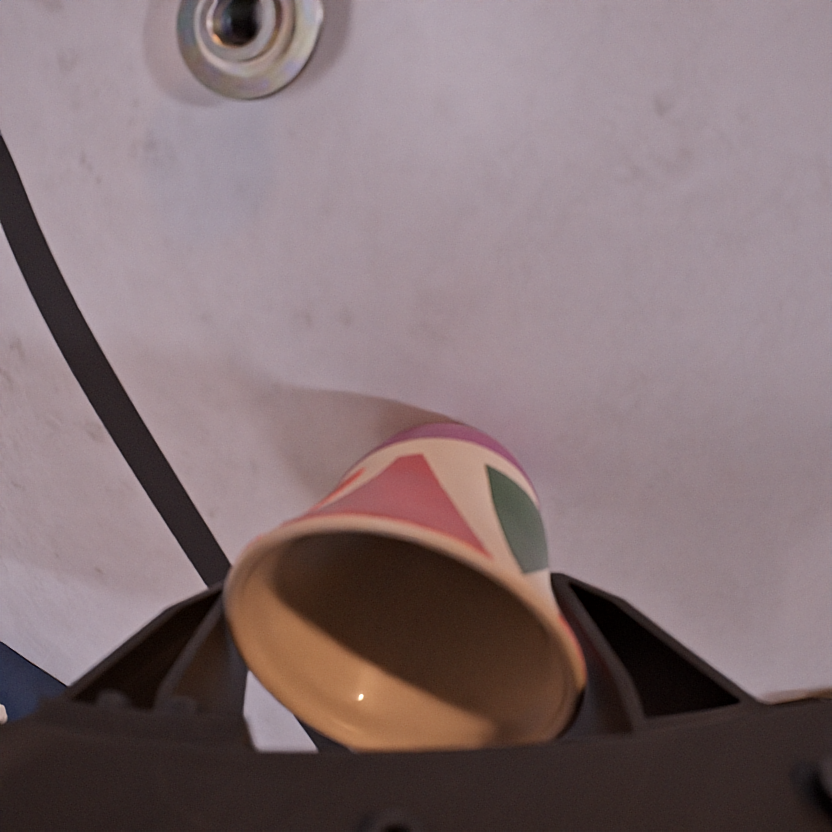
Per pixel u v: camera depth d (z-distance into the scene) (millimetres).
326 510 88
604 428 123
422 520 83
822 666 140
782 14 79
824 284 97
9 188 131
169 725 55
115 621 216
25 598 233
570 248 107
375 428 139
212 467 160
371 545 134
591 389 120
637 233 103
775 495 120
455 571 137
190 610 107
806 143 86
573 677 87
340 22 97
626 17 85
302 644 115
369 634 124
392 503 88
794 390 108
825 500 117
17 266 143
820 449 112
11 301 150
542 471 133
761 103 85
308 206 116
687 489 125
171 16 102
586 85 93
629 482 128
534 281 112
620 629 106
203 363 142
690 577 137
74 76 113
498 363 122
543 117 97
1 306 152
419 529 81
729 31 81
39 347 155
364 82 102
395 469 103
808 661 140
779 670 144
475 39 93
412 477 100
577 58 91
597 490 131
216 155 115
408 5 93
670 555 135
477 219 109
